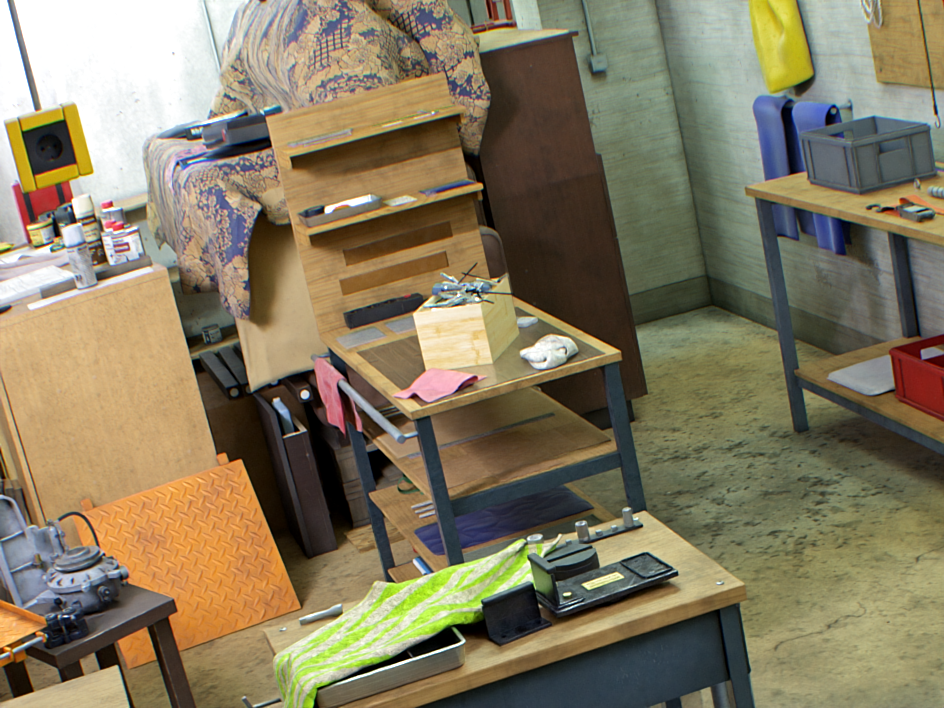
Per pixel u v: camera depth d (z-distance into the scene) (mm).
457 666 2730
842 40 5898
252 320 5745
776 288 5877
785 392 6541
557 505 4787
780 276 5866
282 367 5821
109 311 5379
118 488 5570
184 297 8951
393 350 4684
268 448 6099
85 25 8313
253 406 6105
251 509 5607
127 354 5444
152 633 4626
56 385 5389
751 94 6768
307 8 5671
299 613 5515
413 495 5134
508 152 6059
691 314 7859
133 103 8525
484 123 5899
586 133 6116
